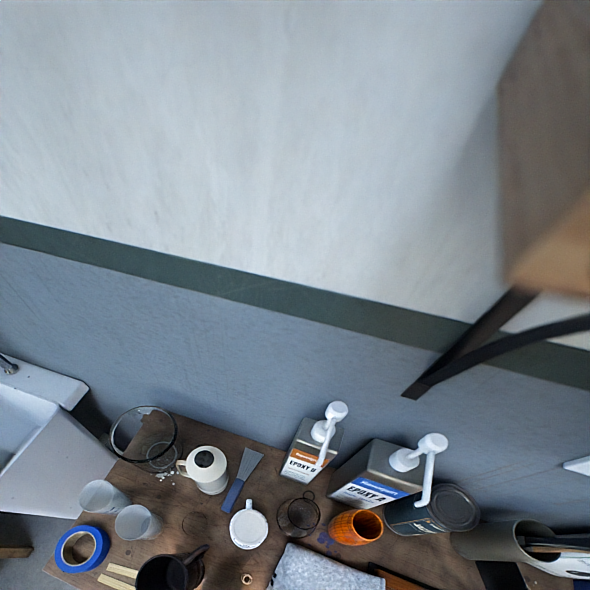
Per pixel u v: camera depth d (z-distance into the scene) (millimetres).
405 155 134
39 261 307
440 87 114
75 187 214
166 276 257
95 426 1005
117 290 300
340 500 462
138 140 170
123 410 692
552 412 229
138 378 485
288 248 194
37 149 199
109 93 156
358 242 174
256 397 389
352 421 352
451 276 171
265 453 520
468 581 417
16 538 1289
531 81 73
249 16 116
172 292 272
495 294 171
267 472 502
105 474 839
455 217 147
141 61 140
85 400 744
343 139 137
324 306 222
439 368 230
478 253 157
